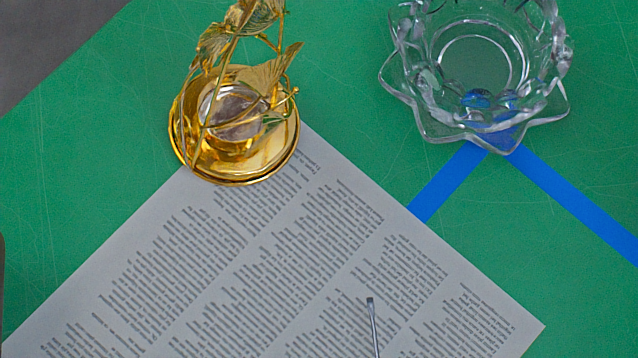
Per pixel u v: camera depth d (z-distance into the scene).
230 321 0.833
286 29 0.918
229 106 0.880
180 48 0.905
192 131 0.871
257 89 0.782
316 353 0.830
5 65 1.717
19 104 0.879
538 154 0.897
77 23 1.749
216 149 0.867
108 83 0.891
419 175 0.884
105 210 0.855
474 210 0.877
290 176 0.875
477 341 0.842
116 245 0.846
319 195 0.871
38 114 0.877
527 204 0.882
